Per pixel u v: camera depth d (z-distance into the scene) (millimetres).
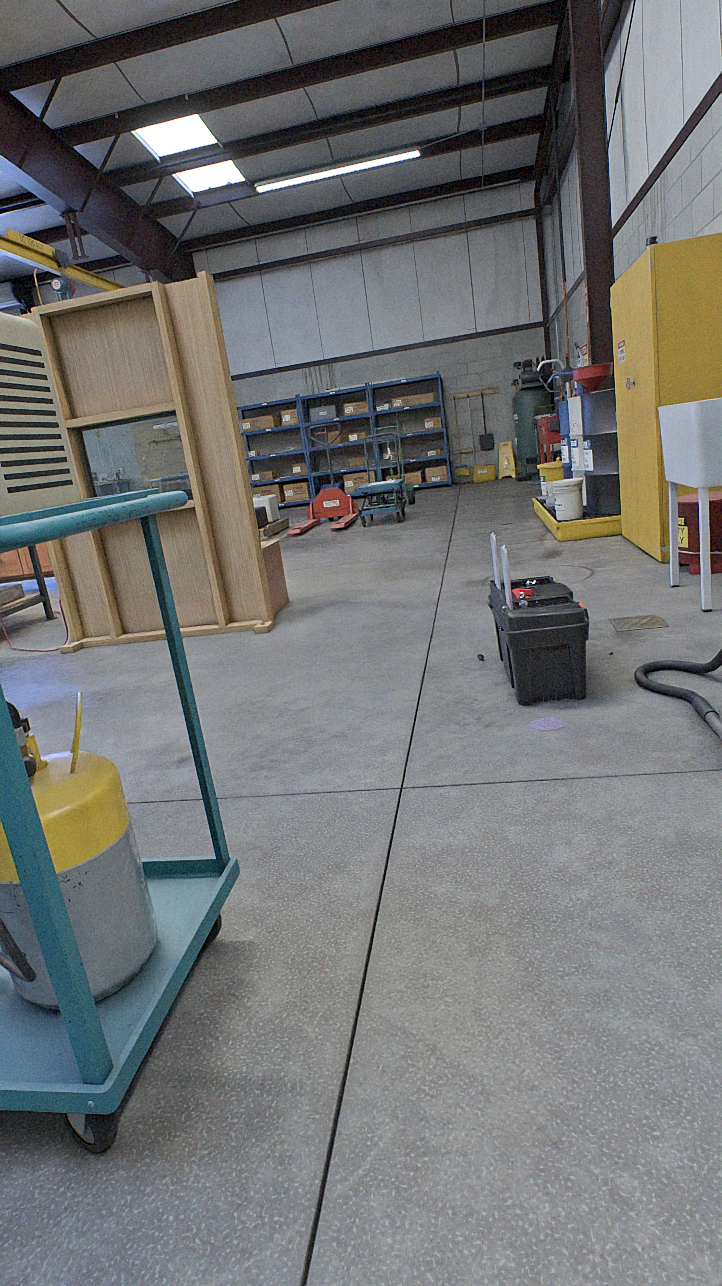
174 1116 1004
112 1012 1045
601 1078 964
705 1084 933
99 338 3646
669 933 1210
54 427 986
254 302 12679
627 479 4652
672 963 1144
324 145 9858
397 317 12381
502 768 1886
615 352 4629
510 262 11856
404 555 5641
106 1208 888
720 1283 719
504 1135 906
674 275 3580
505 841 1553
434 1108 958
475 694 2445
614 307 4523
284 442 13142
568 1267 753
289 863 1593
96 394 3731
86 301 3517
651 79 5333
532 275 11866
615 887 1348
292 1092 1014
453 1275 762
